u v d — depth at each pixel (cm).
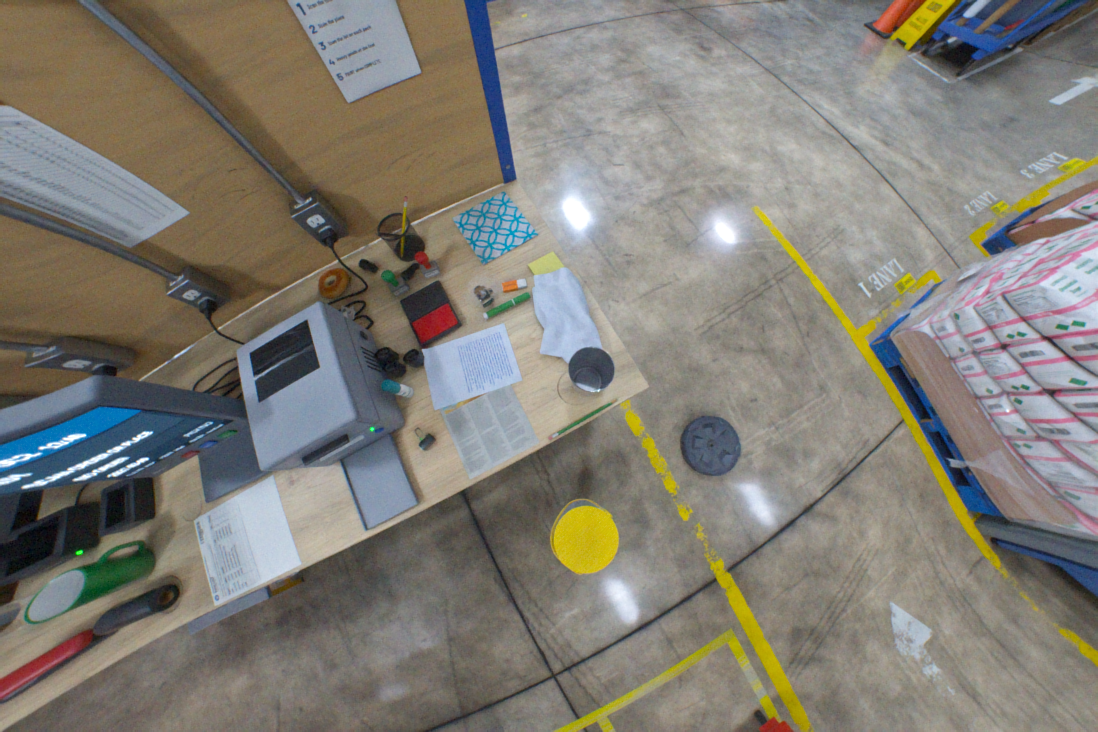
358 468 62.9
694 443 148.2
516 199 84.4
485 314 72.6
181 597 54.4
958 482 139.4
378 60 45.6
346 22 38.3
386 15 40.2
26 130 31.9
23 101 30.7
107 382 32.9
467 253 79.4
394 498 61.2
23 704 50.0
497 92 62.0
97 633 48.5
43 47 28.8
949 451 145.2
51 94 30.7
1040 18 246.7
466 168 75.9
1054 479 103.5
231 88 37.3
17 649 52.4
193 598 54.5
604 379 66.4
